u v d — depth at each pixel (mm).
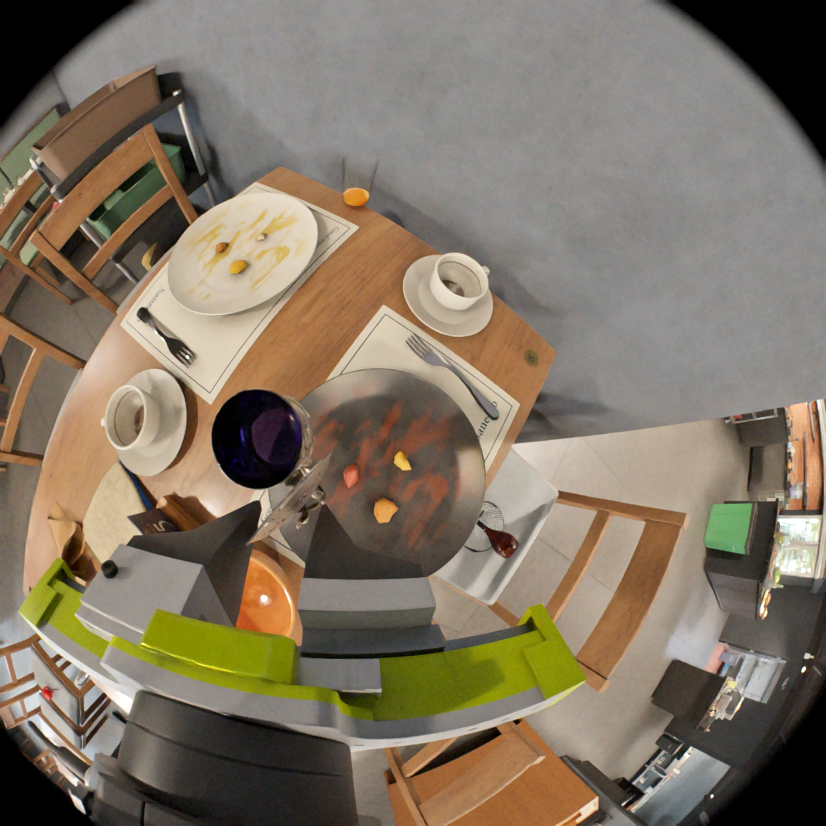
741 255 142
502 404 430
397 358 401
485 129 268
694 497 1701
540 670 53
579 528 1309
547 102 176
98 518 248
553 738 1139
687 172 128
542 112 195
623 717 1331
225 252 351
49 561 207
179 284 319
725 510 1620
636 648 1386
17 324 205
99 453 280
